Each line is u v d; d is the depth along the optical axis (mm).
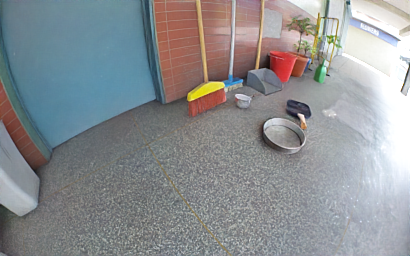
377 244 219
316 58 2731
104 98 799
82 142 718
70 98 636
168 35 762
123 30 660
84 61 602
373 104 1164
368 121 871
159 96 1009
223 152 679
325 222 384
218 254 356
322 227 373
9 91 266
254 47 1275
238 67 1286
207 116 893
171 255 349
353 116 921
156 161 638
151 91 1006
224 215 459
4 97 239
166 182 558
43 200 387
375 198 383
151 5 597
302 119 778
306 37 1899
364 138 710
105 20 557
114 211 442
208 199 506
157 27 694
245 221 438
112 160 630
